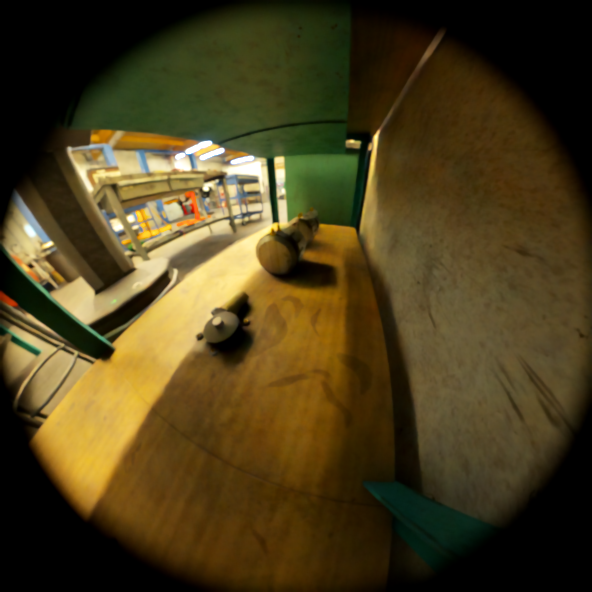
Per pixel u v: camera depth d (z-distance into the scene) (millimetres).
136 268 554
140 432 104
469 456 58
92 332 148
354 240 663
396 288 321
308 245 590
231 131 279
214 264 477
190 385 169
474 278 108
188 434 120
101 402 112
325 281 376
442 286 162
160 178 696
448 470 69
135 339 218
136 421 113
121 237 2522
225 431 131
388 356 299
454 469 64
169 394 153
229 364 202
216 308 268
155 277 470
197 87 97
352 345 229
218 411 148
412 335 222
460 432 79
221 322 220
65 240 220
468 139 80
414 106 162
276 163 10172
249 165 6725
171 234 1150
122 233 2538
